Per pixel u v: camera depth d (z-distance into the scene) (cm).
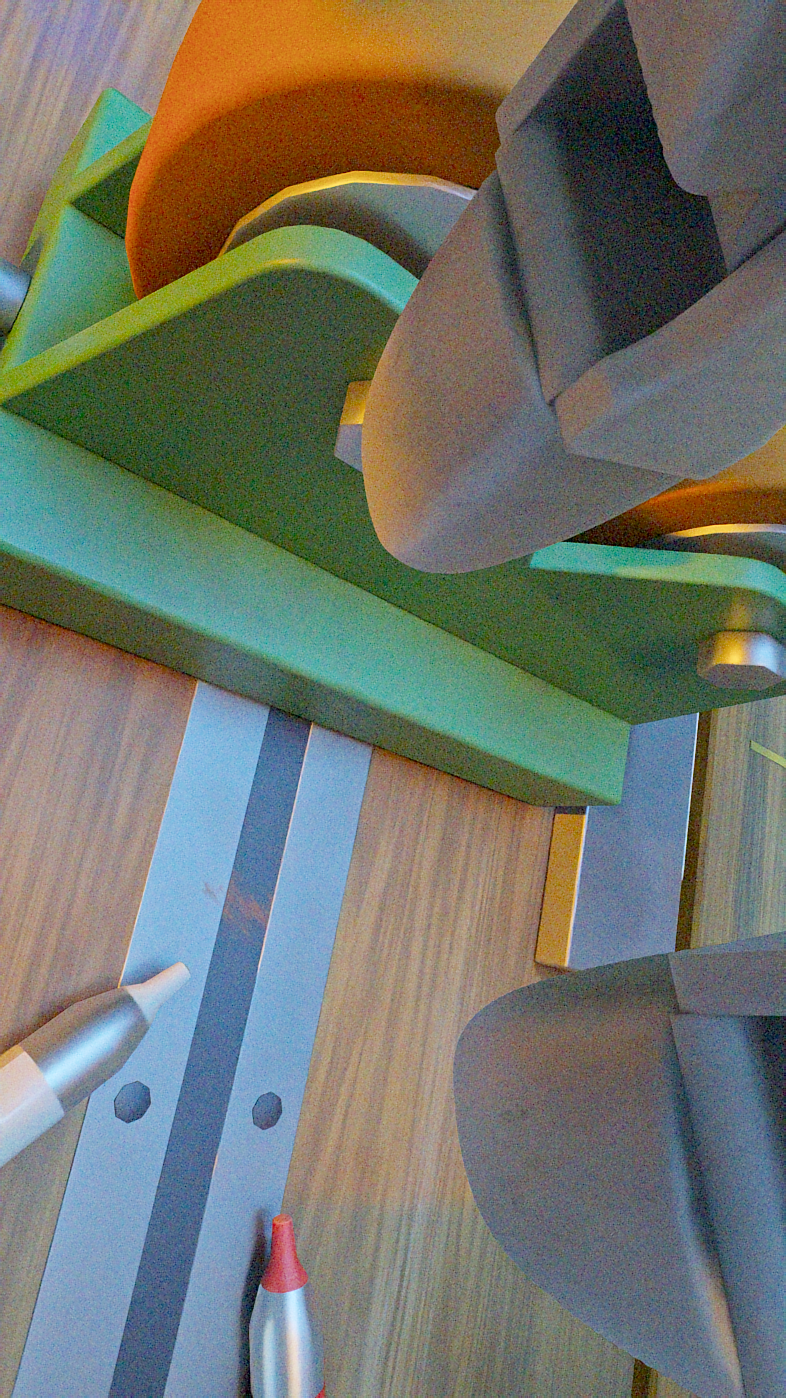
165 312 11.0
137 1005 16.4
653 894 26.5
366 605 18.1
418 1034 22.0
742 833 39.3
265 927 19.6
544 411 5.7
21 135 17.9
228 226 10.8
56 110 18.4
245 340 11.1
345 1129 20.4
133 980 17.6
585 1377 24.5
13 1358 15.6
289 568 17.0
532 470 6.2
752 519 14.7
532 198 5.8
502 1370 22.6
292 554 17.1
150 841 18.1
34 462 14.2
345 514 15.1
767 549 15.2
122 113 15.7
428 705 18.9
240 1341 18.2
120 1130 17.1
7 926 16.3
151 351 11.7
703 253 6.0
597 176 5.8
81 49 18.9
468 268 6.1
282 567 16.9
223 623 16.0
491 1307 22.6
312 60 8.7
